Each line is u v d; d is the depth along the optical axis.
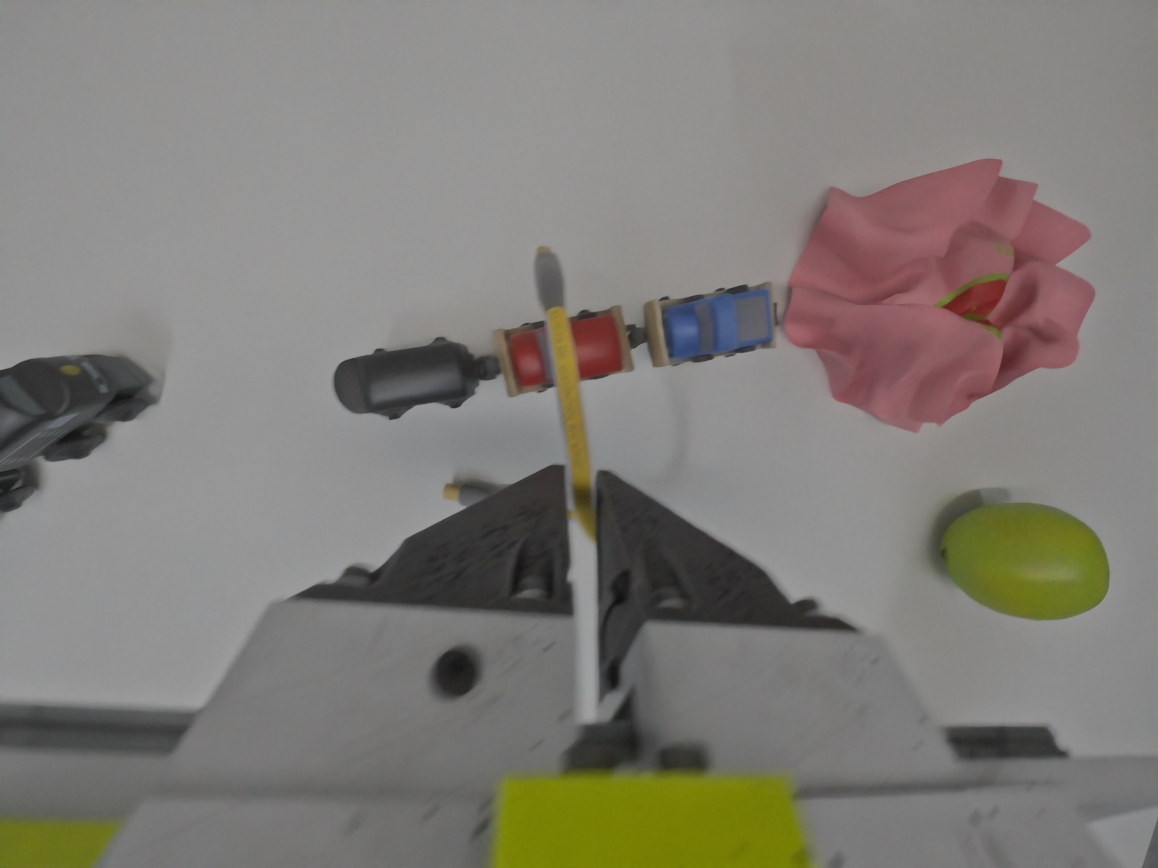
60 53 0.171
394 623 0.053
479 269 0.205
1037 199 0.236
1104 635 0.294
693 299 0.185
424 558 0.068
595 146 0.203
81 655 0.210
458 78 0.192
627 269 0.214
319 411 0.206
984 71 0.221
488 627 0.055
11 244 0.180
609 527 0.094
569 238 0.208
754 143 0.212
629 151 0.206
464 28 0.189
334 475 0.212
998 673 0.287
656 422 0.229
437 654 0.051
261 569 0.215
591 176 0.205
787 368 0.233
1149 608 0.296
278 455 0.207
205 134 0.183
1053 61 0.225
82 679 0.212
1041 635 0.287
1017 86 0.224
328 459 0.210
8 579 0.200
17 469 0.185
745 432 0.236
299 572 0.217
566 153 0.202
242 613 0.217
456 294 0.206
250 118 0.184
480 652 0.052
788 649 0.061
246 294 0.194
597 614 0.095
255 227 0.191
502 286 0.208
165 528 0.206
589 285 0.213
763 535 0.247
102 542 0.203
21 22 0.168
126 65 0.175
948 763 0.052
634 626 0.065
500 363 0.186
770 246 0.221
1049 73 0.225
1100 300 0.251
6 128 0.173
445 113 0.193
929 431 0.250
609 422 0.225
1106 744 0.313
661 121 0.205
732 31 0.203
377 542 0.220
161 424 0.198
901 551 0.261
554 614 0.060
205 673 0.219
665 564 0.081
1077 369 0.257
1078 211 0.240
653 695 0.052
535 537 0.081
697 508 0.239
